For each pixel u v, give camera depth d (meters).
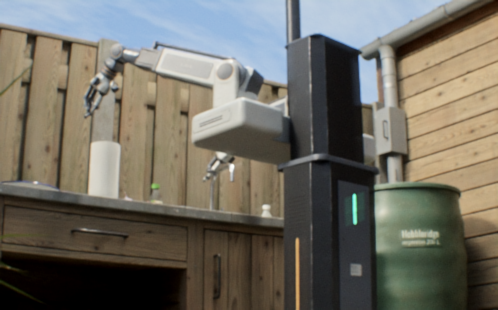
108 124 3.288
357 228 2.012
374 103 4.240
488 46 3.630
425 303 3.035
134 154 3.355
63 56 3.301
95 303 2.996
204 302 2.641
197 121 2.160
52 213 2.407
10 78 3.100
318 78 2.090
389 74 4.173
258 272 2.795
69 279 2.959
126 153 3.334
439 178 3.833
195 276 2.648
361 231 2.021
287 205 2.036
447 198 3.230
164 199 3.385
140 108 3.426
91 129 3.262
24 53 3.164
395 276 3.085
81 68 3.304
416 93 4.089
